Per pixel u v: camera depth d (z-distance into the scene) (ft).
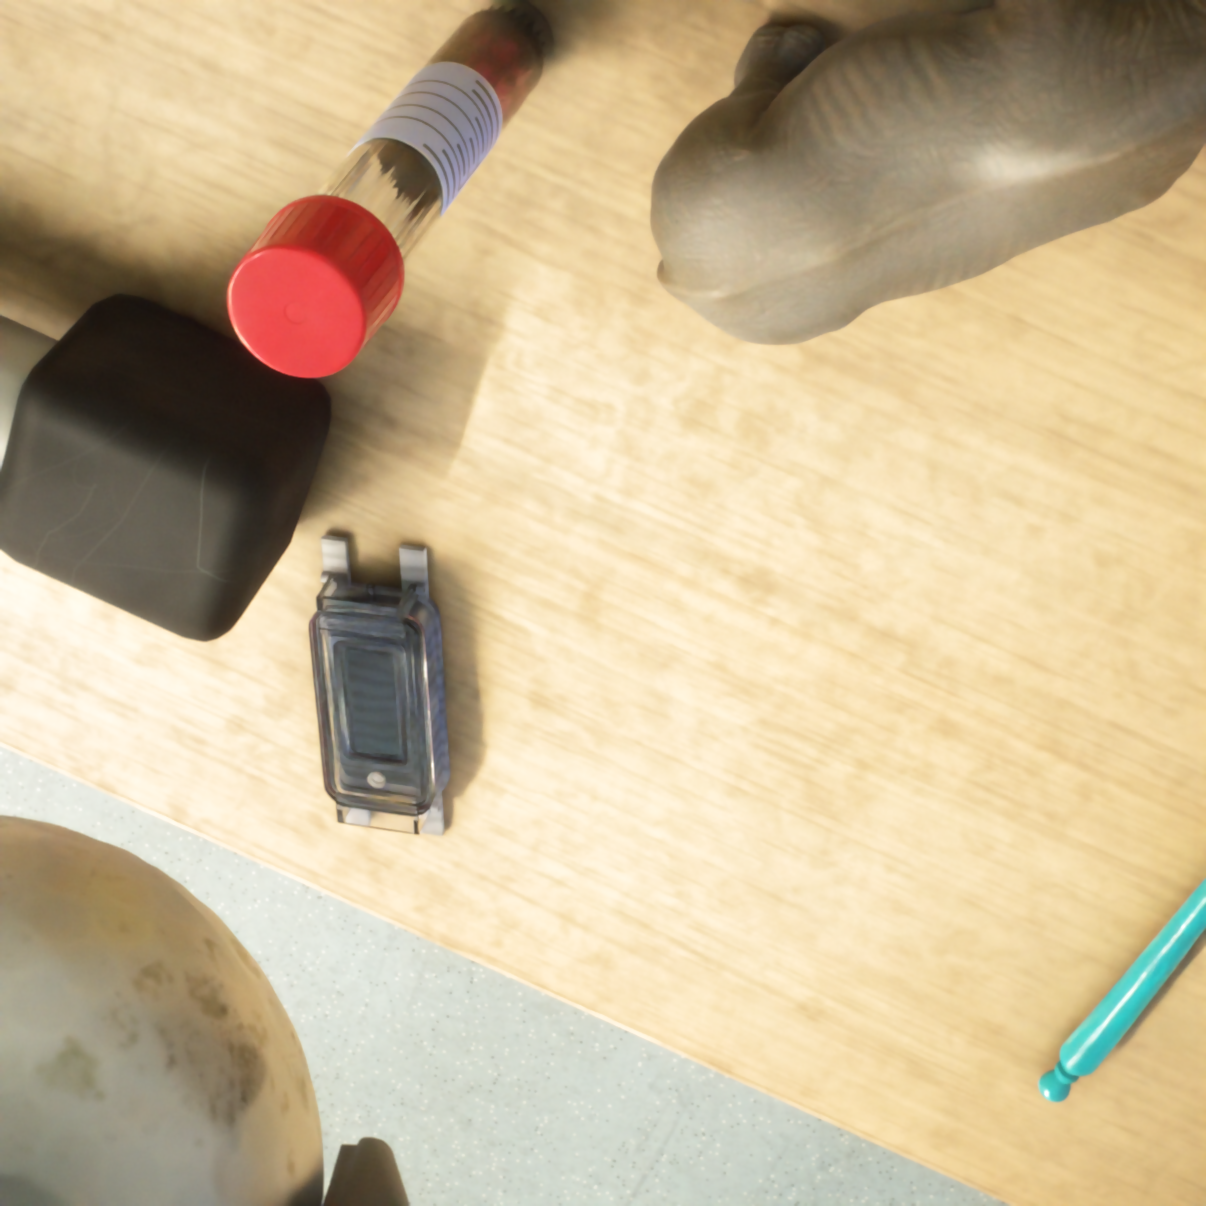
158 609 1.414
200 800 1.679
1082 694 1.446
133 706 1.648
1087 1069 1.571
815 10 1.259
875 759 1.512
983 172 1.089
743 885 1.595
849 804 1.536
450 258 1.395
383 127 1.140
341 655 1.536
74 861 0.435
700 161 1.143
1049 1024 1.593
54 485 1.383
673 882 1.609
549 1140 5.334
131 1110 0.402
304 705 1.608
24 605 1.623
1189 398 1.324
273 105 1.371
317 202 1.051
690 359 1.391
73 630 1.624
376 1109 5.424
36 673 1.654
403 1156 5.486
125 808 5.114
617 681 1.530
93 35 1.376
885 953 1.596
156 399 1.370
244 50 1.357
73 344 1.388
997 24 1.092
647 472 1.440
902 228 1.111
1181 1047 1.575
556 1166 5.374
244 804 1.671
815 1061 1.665
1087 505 1.376
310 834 1.670
